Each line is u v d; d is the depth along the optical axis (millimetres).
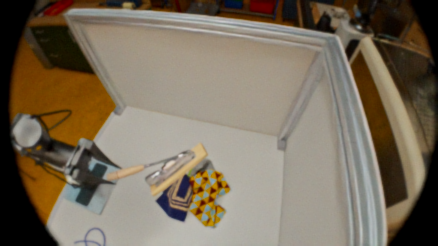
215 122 1027
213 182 783
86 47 740
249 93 792
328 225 372
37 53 2470
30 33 2361
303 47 536
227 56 672
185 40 659
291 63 634
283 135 905
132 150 929
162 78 845
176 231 709
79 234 670
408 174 412
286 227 645
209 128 1019
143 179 839
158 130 1006
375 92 636
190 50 689
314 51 579
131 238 683
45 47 2322
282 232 675
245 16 3798
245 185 832
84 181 362
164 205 768
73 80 2562
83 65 2438
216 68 727
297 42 536
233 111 914
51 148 359
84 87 2470
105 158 417
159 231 706
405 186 410
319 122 556
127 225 713
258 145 958
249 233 710
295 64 633
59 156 354
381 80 612
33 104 2265
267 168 882
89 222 707
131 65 823
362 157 293
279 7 4140
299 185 617
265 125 943
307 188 542
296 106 731
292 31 532
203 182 810
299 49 587
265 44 602
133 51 755
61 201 750
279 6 4177
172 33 648
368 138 308
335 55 475
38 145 306
